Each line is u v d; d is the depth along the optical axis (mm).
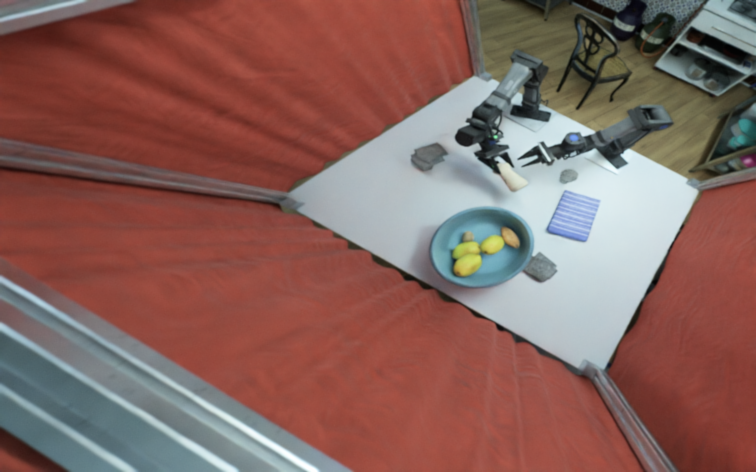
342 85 716
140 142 478
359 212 836
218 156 600
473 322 721
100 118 418
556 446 397
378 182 889
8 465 151
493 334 687
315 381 295
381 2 635
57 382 165
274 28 507
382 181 893
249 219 599
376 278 654
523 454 362
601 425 548
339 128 817
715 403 480
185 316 300
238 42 479
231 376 257
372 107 860
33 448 161
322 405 278
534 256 865
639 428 514
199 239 441
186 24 418
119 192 459
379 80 799
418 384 372
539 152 810
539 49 2384
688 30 2262
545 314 806
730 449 410
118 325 254
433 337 516
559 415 505
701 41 2219
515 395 478
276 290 427
